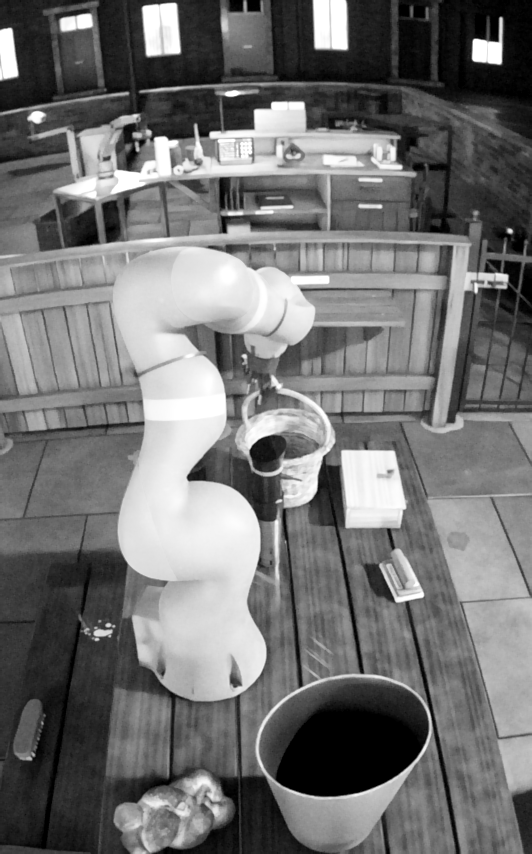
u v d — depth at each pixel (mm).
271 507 1475
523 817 1842
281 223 4536
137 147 3704
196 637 1268
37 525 2917
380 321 2568
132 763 1264
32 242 5861
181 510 1111
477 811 1140
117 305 1062
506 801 1147
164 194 4342
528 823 1825
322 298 2741
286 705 1018
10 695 2285
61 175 8093
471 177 6816
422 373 3151
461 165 7058
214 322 1166
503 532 2735
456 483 2974
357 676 1033
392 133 3999
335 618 1496
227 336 3017
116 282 1055
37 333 2970
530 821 1829
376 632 1461
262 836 1144
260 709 1340
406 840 1115
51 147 9563
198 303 998
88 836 1459
